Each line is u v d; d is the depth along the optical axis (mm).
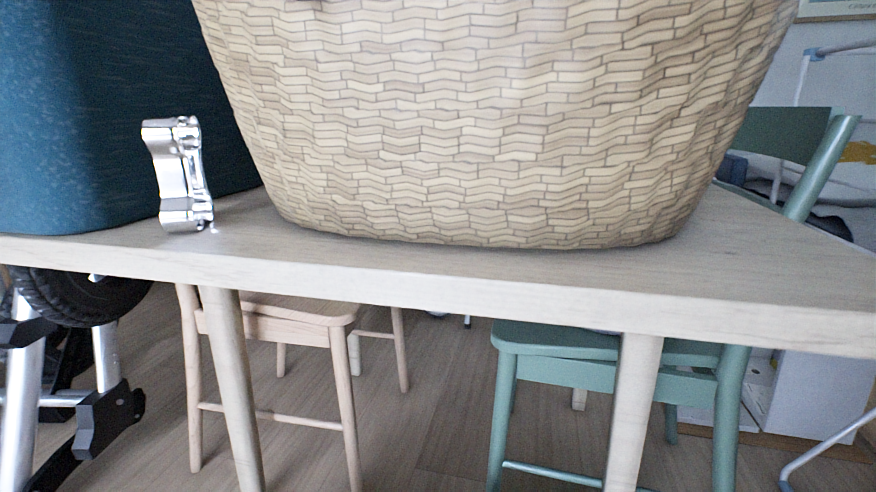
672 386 644
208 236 317
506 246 273
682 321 213
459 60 224
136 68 349
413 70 231
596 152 235
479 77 225
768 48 236
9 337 805
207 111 426
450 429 1114
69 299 775
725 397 620
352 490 895
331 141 268
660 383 648
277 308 821
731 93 239
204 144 425
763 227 326
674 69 218
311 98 261
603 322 223
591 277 234
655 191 254
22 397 836
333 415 1169
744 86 239
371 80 240
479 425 1127
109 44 326
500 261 260
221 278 280
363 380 1318
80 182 316
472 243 276
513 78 222
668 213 269
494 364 1393
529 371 706
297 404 1214
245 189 493
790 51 2429
